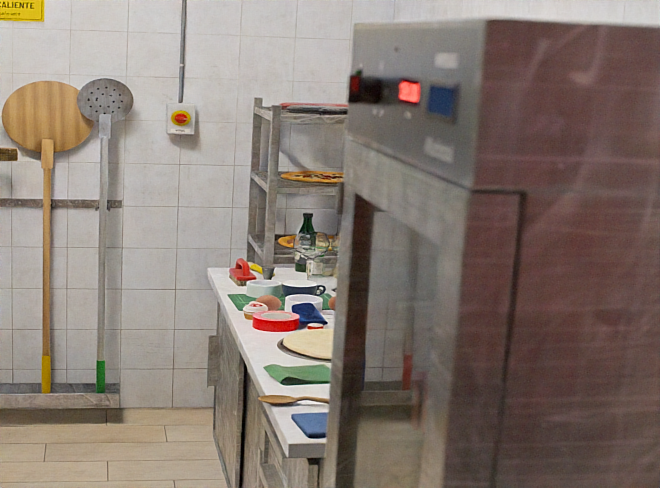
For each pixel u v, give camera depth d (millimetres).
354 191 1426
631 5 2535
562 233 1002
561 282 1013
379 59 1304
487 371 1024
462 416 1031
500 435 1040
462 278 1000
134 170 4604
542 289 1012
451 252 1029
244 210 4713
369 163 1346
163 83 4540
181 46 4498
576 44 964
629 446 1064
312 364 2864
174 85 4549
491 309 1011
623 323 1032
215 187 4672
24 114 4447
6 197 4549
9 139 4497
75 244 4637
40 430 4508
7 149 4341
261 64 4583
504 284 1007
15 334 4685
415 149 1150
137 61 4504
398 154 1217
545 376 1032
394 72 1237
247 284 3590
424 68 1122
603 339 1033
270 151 4082
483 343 1017
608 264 1016
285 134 4665
